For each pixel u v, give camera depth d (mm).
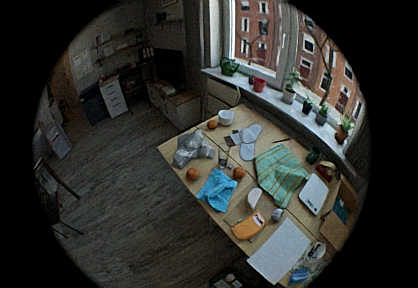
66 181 1470
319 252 359
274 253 447
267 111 1137
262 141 867
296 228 504
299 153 793
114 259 918
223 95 1242
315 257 331
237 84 1120
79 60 1475
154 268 928
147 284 793
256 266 422
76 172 1592
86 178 1536
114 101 2174
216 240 1125
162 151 839
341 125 650
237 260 982
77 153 1847
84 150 1885
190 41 1271
